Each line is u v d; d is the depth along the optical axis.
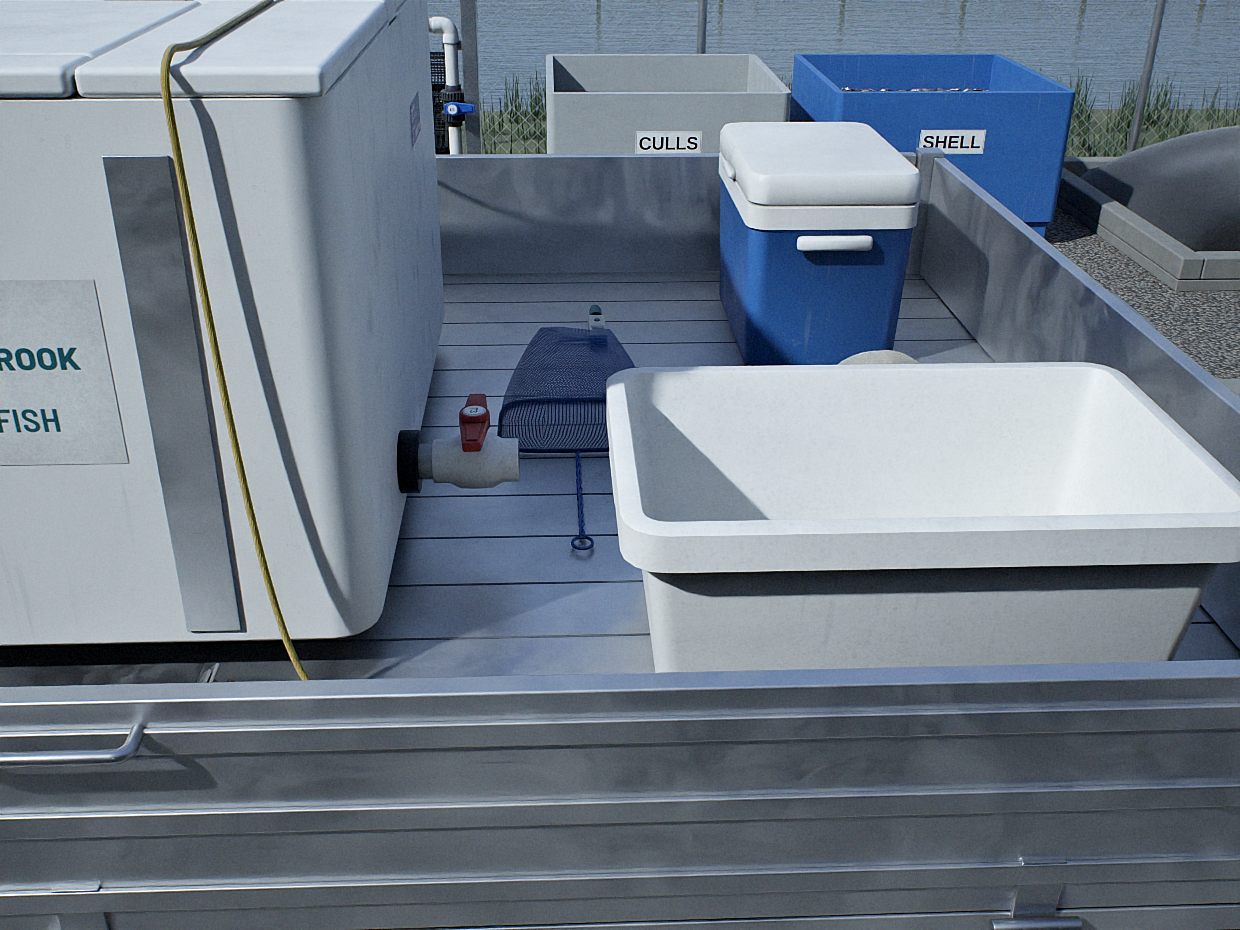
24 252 1.181
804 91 6.223
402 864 1.056
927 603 1.259
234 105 1.128
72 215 1.167
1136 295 5.277
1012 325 2.181
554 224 2.673
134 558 1.339
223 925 1.079
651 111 5.520
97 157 1.143
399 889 1.061
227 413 1.231
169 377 1.241
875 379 1.536
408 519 1.748
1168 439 1.378
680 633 1.267
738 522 1.190
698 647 1.278
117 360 1.235
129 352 1.231
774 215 2.099
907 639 1.285
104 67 1.113
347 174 1.241
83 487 1.297
